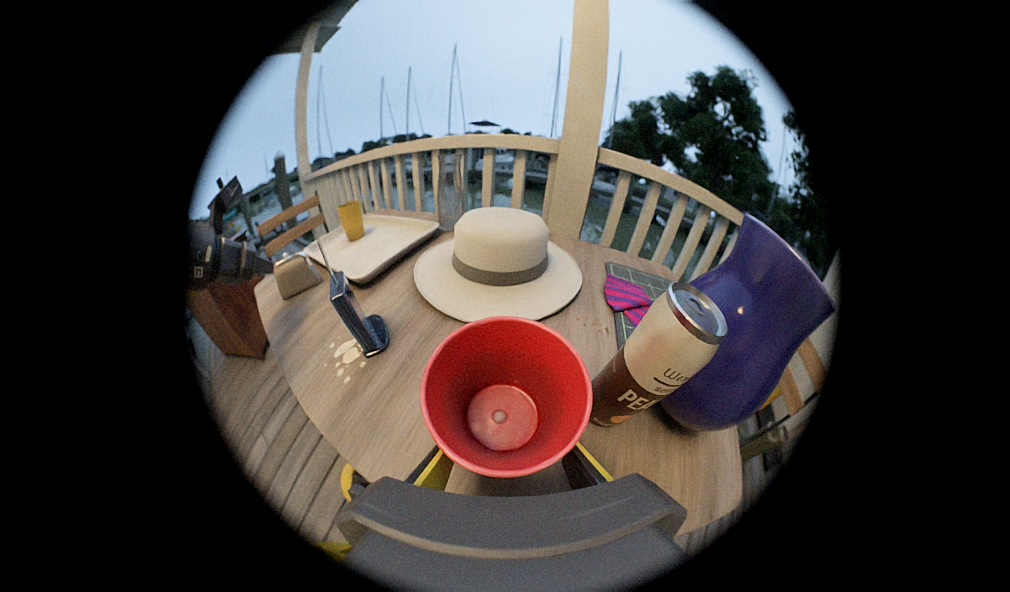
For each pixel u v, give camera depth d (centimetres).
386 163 74.3
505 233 26.8
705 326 6.8
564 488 10.1
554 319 27.4
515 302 28.2
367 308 25.0
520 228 28.3
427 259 35.2
